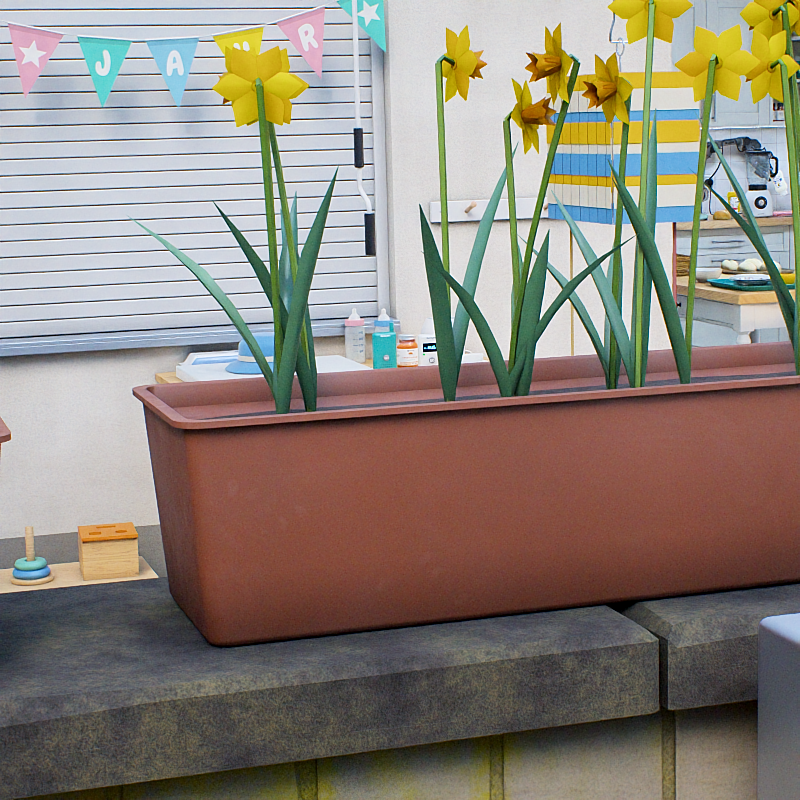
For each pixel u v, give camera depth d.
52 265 5.100
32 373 5.051
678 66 1.268
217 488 1.130
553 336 5.519
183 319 5.235
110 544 4.891
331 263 5.349
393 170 5.292
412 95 5.280
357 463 1.155
